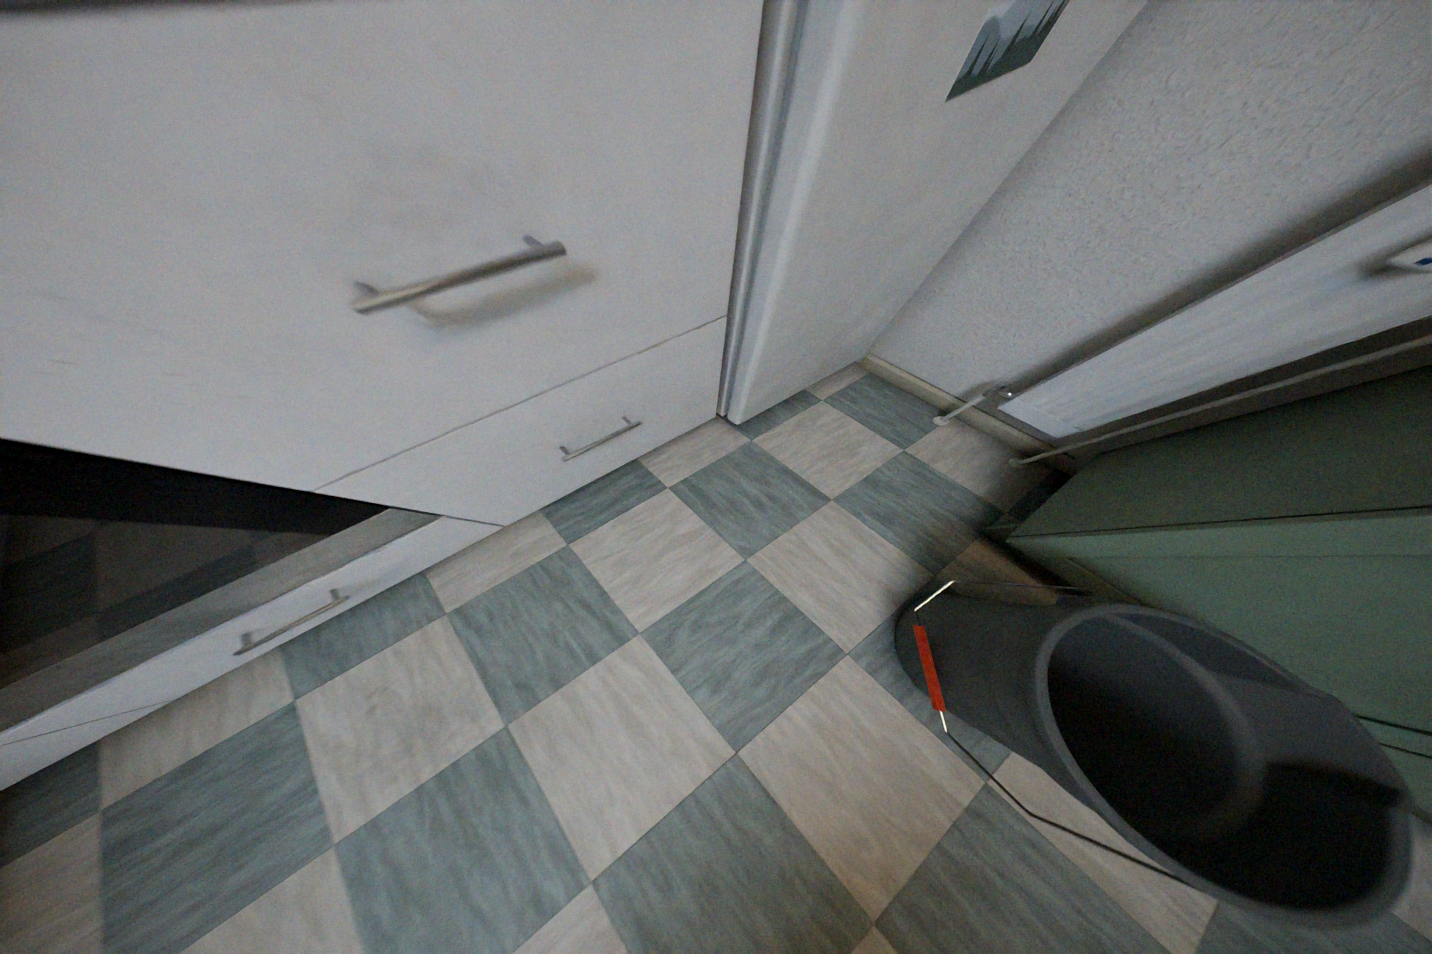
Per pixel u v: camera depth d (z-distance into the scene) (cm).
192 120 12.9
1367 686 36.0
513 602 63.9
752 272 41.8
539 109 17.9
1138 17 35.7
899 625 59.3
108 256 14.4
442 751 52.3
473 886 44.8
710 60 20.3
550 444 46.7
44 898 44.7
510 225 21.7
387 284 20.7
